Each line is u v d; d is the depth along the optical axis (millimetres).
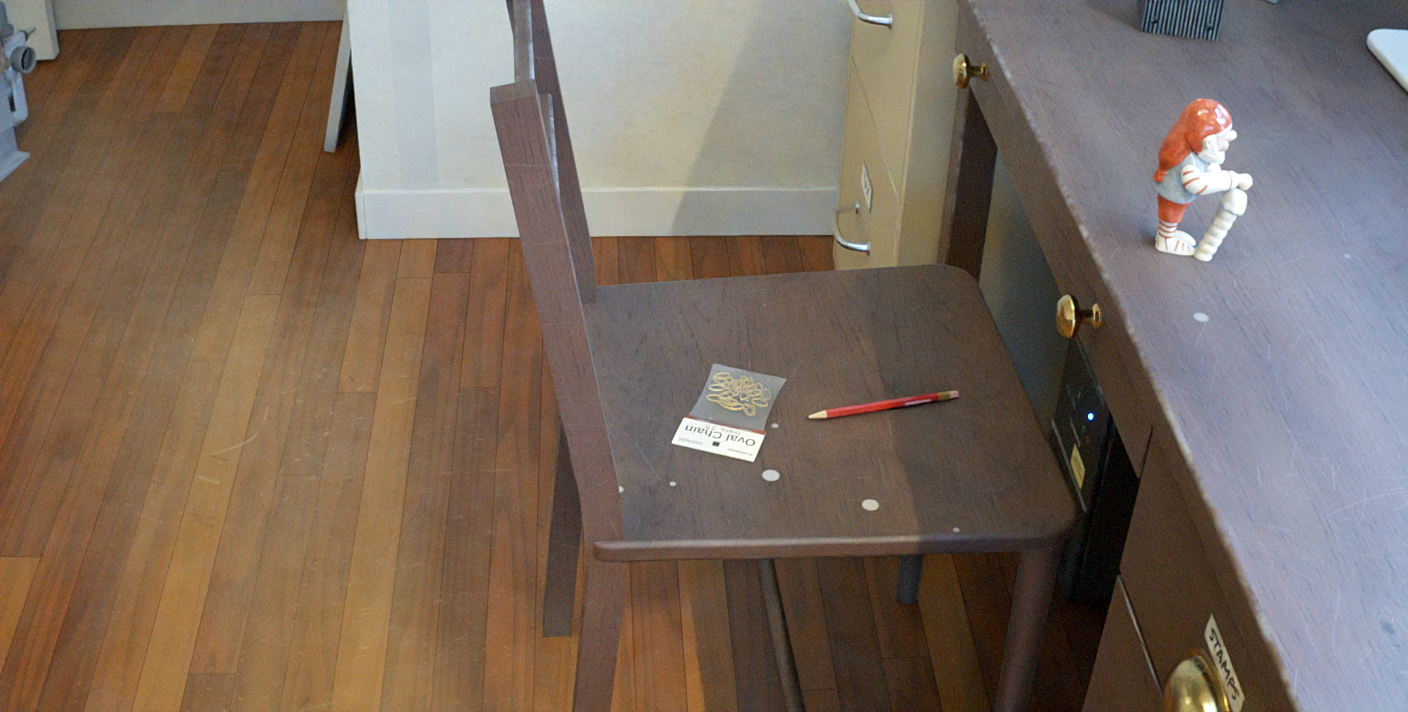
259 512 2057
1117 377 1208
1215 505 956
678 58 2462
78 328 2377
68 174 2755
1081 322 1249
